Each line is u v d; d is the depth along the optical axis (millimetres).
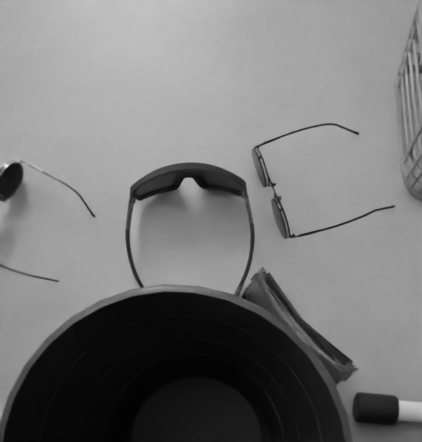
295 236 561
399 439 500
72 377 342
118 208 613
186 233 599
